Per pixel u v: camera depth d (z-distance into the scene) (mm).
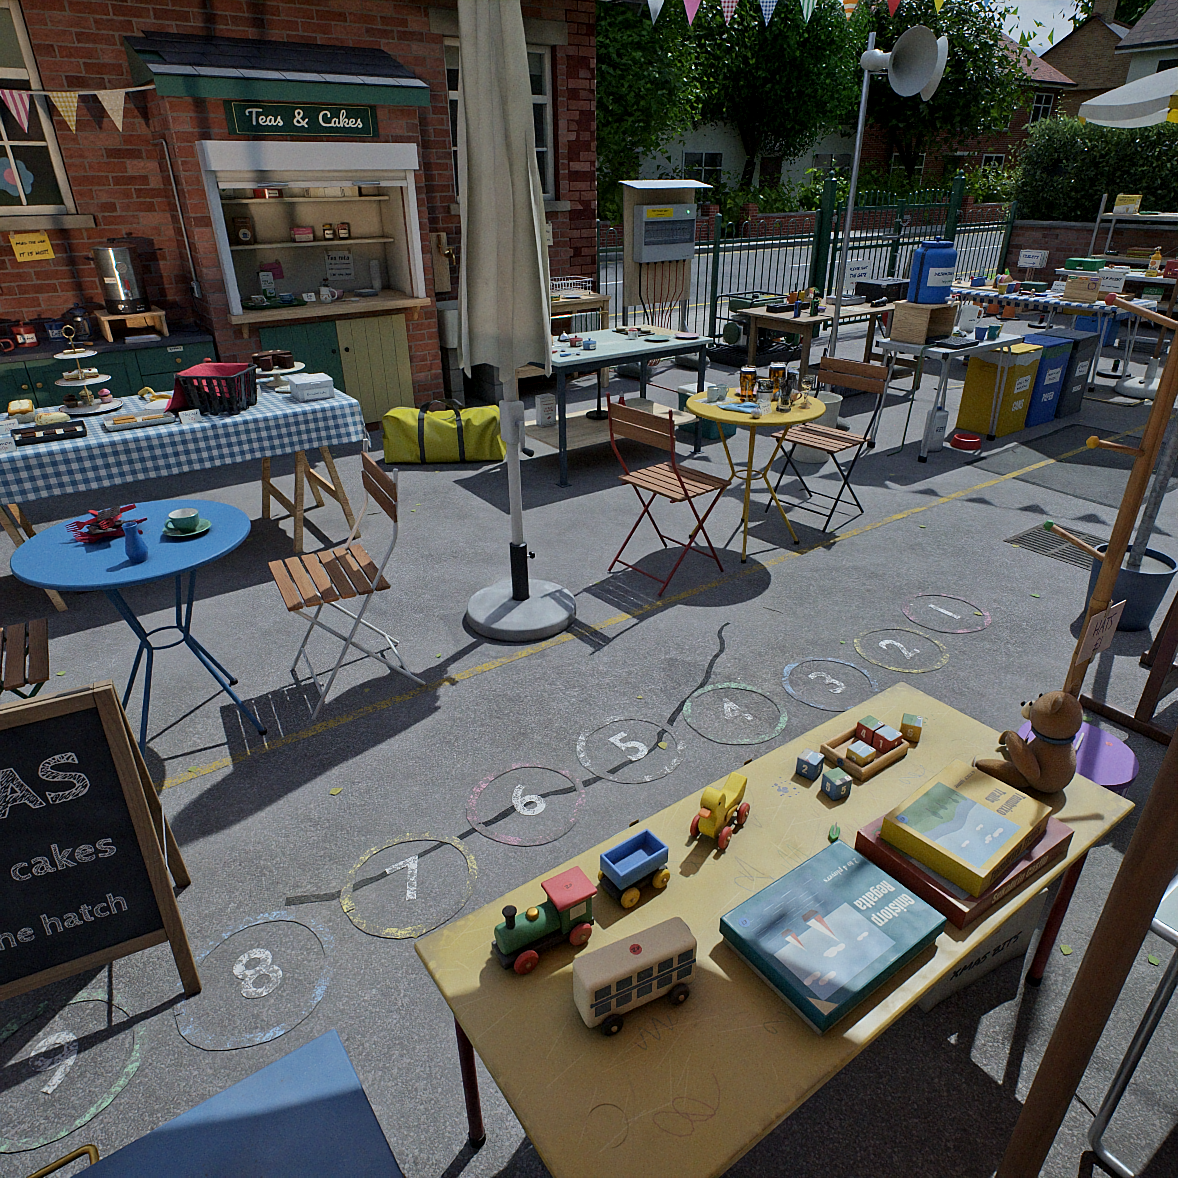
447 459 5322
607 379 7210
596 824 2382
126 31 4853
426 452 5283
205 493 4890
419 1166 1564
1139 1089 1686
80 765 1695
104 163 5024
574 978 1203
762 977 1287
